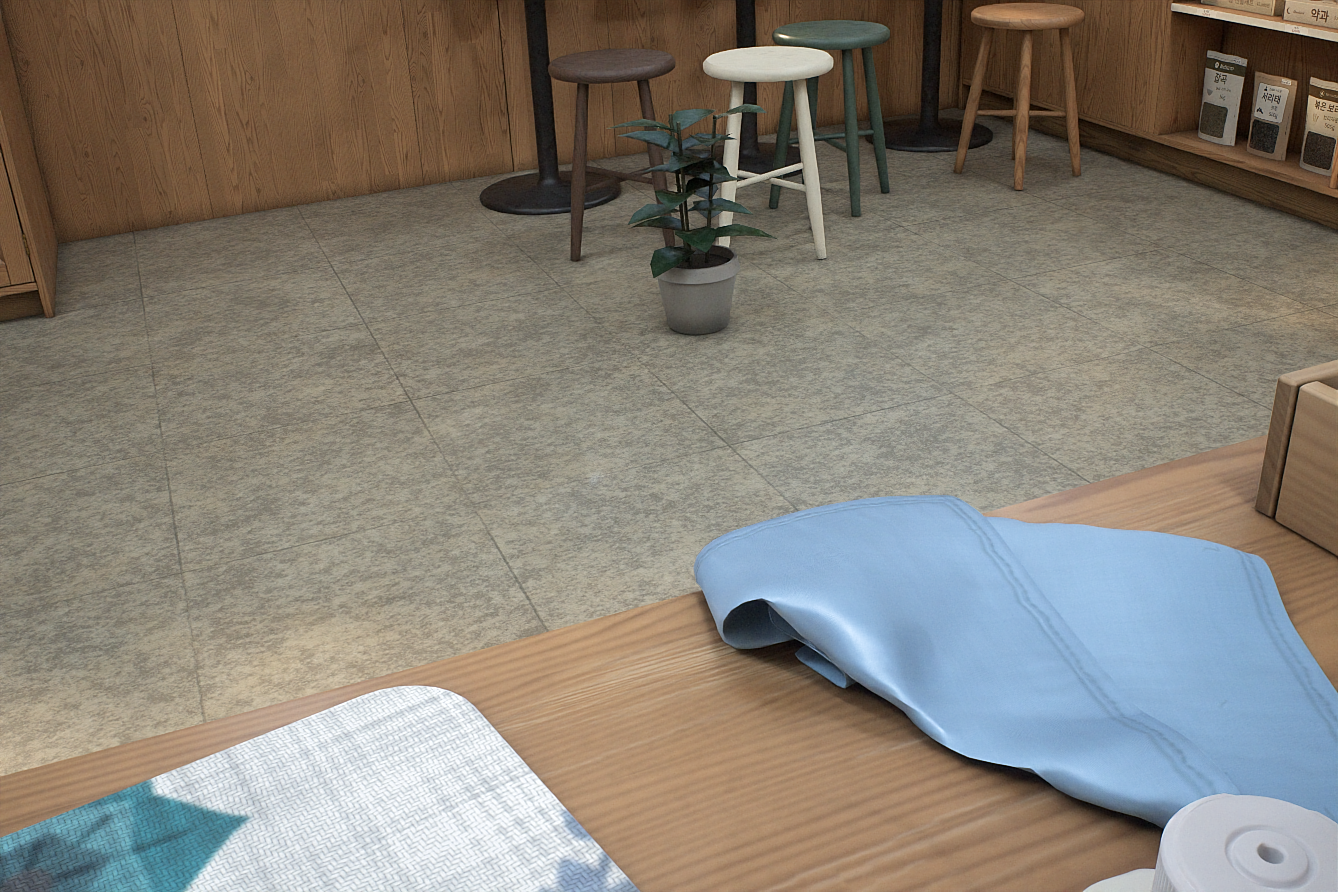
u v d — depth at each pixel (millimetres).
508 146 3865
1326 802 273
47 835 282
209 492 2144
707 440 2234
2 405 2511
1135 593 340
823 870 267
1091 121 3787
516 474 2153
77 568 1943
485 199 3585
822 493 2049
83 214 3474
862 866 267
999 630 328
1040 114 3549
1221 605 335
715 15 3949
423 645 1727
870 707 313
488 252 3216
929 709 300
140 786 296
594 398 2409
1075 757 279
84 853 276
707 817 282
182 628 1786
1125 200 3382
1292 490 371
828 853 271
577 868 268
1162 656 321
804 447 2194
